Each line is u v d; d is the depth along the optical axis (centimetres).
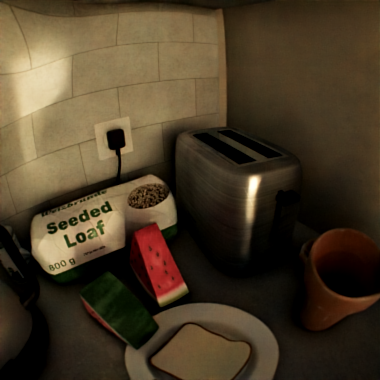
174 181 62.7
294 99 45.5
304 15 31.1
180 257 43.5
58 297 32.6
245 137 44.7
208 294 35.7
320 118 41.7
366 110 30.2
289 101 46.9
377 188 33.1
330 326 24.8
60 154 41.9
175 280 33.5
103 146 47.3
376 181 33.0
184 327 27.9
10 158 33.7
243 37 48.8
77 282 36.9
